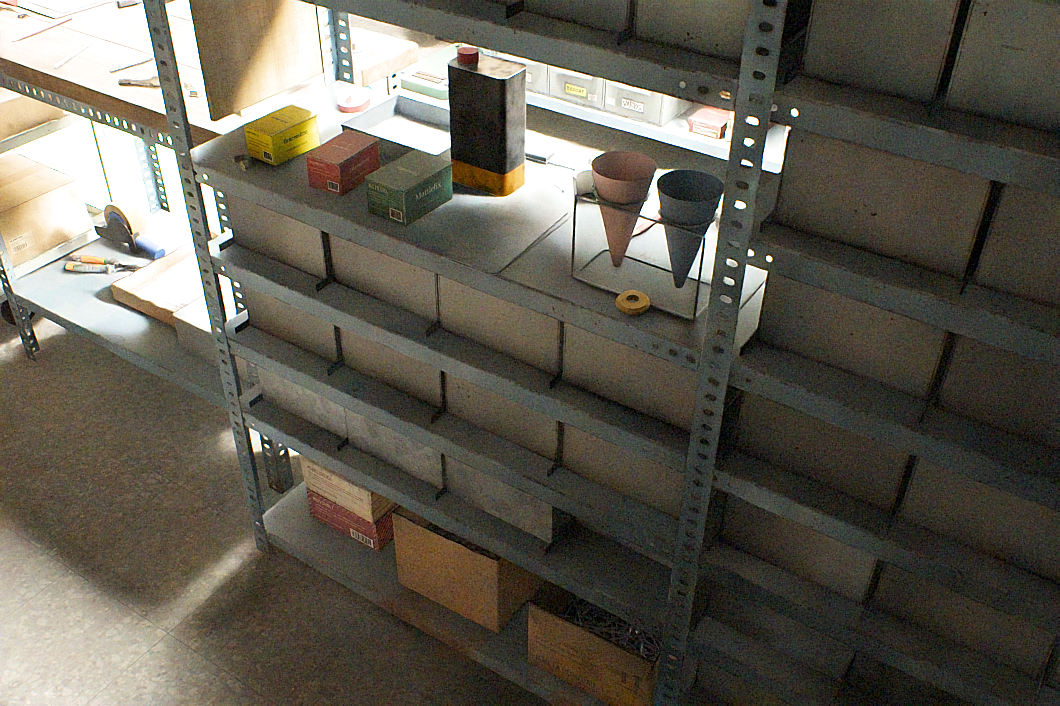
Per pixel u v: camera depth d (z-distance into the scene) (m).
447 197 1.591
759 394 1.281
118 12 2.328
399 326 1.633
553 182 1.653
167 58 1.587
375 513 2.094
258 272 1.752
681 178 1.339
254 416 1.991
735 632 1.600
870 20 1.034
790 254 1.158
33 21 2.273
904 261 1.135
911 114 1.028
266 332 1.908
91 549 2.245
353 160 1.602
